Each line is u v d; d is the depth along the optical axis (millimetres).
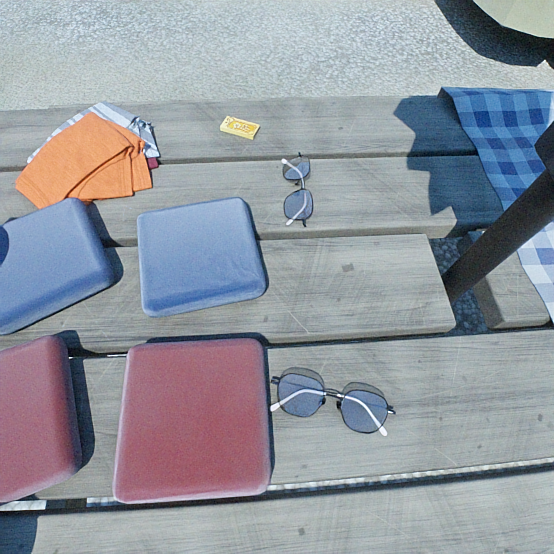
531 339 404
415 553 304
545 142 279
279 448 344
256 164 530
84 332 398
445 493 327
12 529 306
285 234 479
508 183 522
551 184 289
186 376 342
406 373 383
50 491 321
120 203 489
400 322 411
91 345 393
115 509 320
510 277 444
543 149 282
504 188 517
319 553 304
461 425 357
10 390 332
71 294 391
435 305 423
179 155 537
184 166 526
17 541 301
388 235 473
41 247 411
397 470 338
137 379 340
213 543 306
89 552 300
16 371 340
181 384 339
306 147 551
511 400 370
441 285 436
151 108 590
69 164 475
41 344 354
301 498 326
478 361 390
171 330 401
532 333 408
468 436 352
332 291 429
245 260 408
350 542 308
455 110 605
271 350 392
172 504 325
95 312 410
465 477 350
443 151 560
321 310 417
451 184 520
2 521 308
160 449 311
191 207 444
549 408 366
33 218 431
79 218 434
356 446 346
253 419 325
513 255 461
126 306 414
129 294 422
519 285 439
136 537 306
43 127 563
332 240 466
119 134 499
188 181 511
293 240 465
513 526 314
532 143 566
